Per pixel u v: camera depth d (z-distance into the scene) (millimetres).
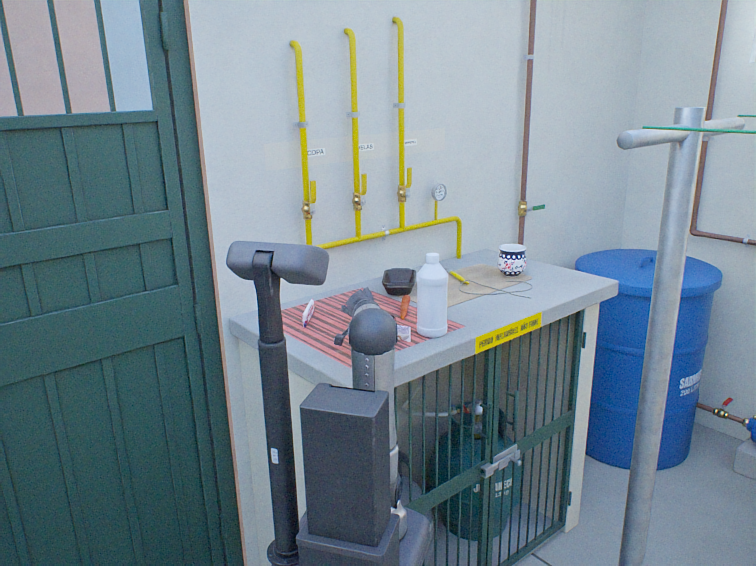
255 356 1874
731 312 2972
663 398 1194
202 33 1663
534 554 2361
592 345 2255
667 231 1097
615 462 2865
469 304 1971
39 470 1693
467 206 2489
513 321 1829
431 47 2181
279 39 1808
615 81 2954
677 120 1046
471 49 2307
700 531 2460
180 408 1923
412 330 1775
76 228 1601
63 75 1511
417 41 2136
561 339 2273
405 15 2078
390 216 2239
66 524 1776
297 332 1778
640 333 2646
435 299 1682
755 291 2869
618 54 2919
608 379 2779
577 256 3091
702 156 2867
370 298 1706
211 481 2044
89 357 1697
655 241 3186
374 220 2196
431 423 2657
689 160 1050
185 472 1987
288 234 1980
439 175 2350
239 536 2164
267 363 1141
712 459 2916
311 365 1576
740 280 2909
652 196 3148
